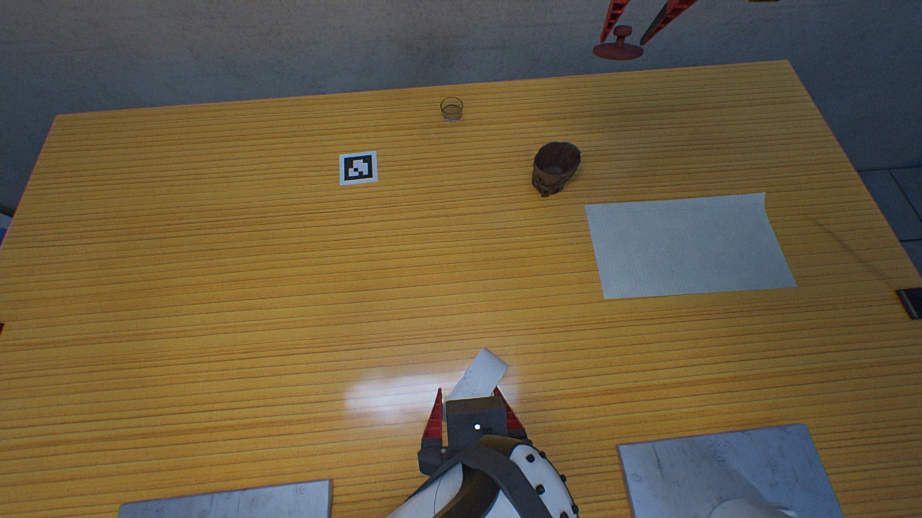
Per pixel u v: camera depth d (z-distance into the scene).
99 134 0.803
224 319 0.646
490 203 0.737
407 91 0.852
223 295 0.663
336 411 0.589
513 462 0.213
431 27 0.823
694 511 0.523
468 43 0.870
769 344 0.631
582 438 0.574
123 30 0.767
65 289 0.667
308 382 0.606
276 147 0.790
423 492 0.244
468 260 0.690
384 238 0.707
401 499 0.543
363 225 0.718
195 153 0.784
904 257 0.693
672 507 0.525
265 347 0.627
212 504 0.525
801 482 0.537
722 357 0.622
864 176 1.646
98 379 0.607
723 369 0.615
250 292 0.665
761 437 0.559
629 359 0.621
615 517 0.535
